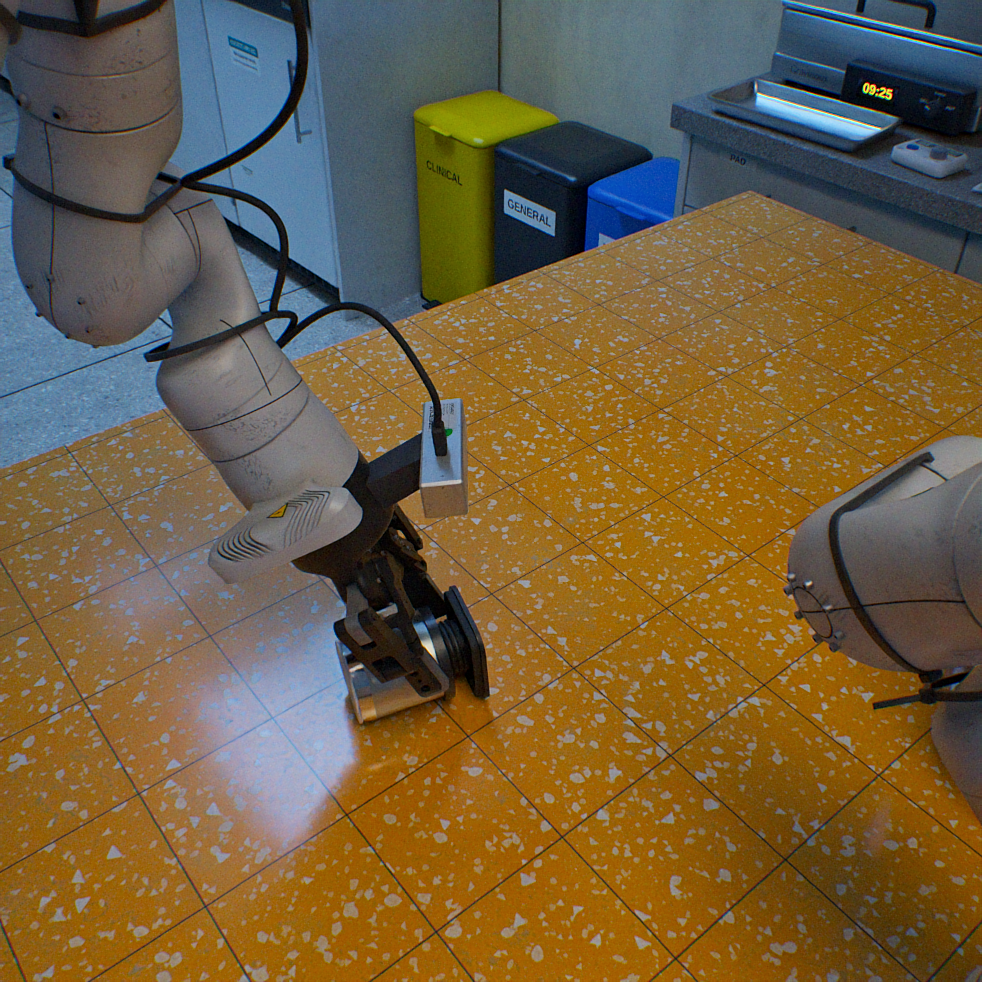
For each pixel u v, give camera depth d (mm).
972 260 1402
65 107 408
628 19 2367
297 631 753
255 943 567
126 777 652
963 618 320
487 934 573
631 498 880
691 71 2293
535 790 647
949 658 351
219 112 2875
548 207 2327
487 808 637
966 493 316
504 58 2739
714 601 782
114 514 857
